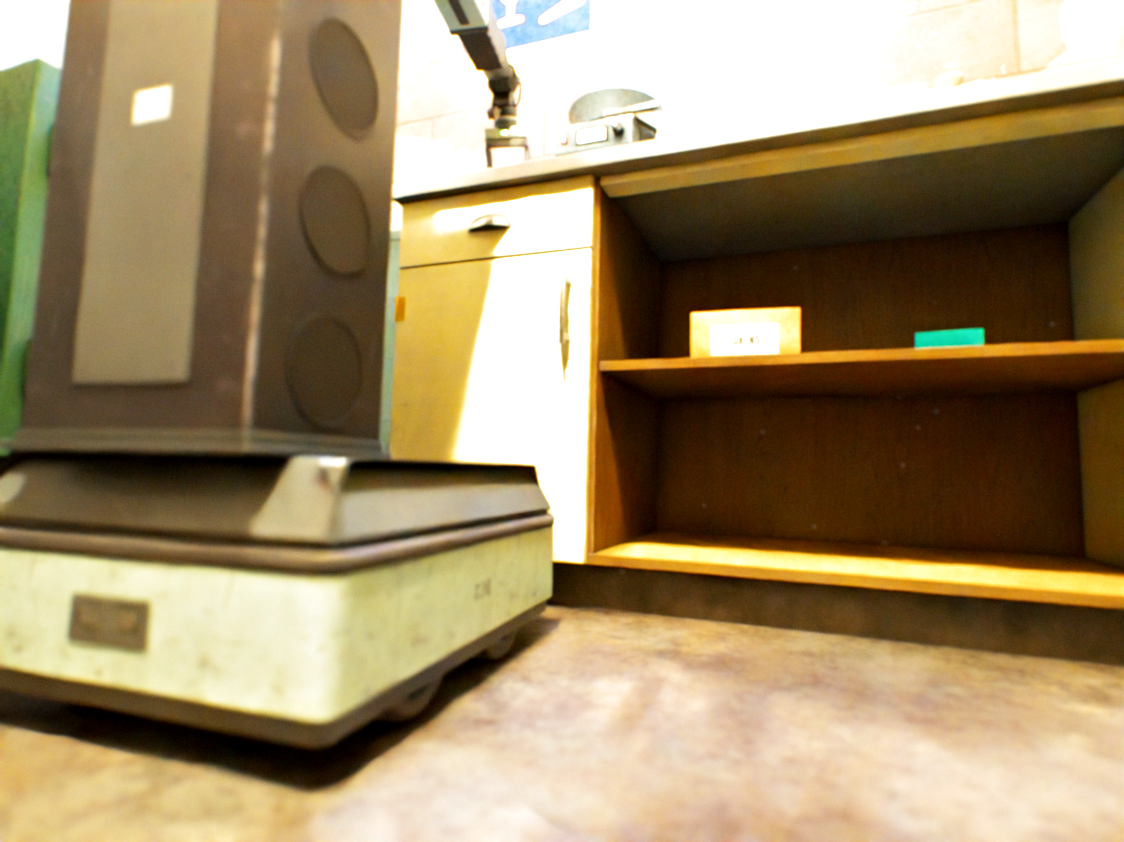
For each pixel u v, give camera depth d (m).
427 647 0.637
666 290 1.713
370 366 0.709
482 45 1.431
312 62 0.618
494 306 1.272
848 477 1.501
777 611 1.080
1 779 0.510
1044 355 0.958
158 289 0.585
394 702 0.594
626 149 1.170
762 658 0.900
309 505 0.538
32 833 0.438
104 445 0.575
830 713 0.698
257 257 0.556
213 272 0.569
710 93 1.733
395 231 2.086
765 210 1.373
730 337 1.187
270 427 0.565
